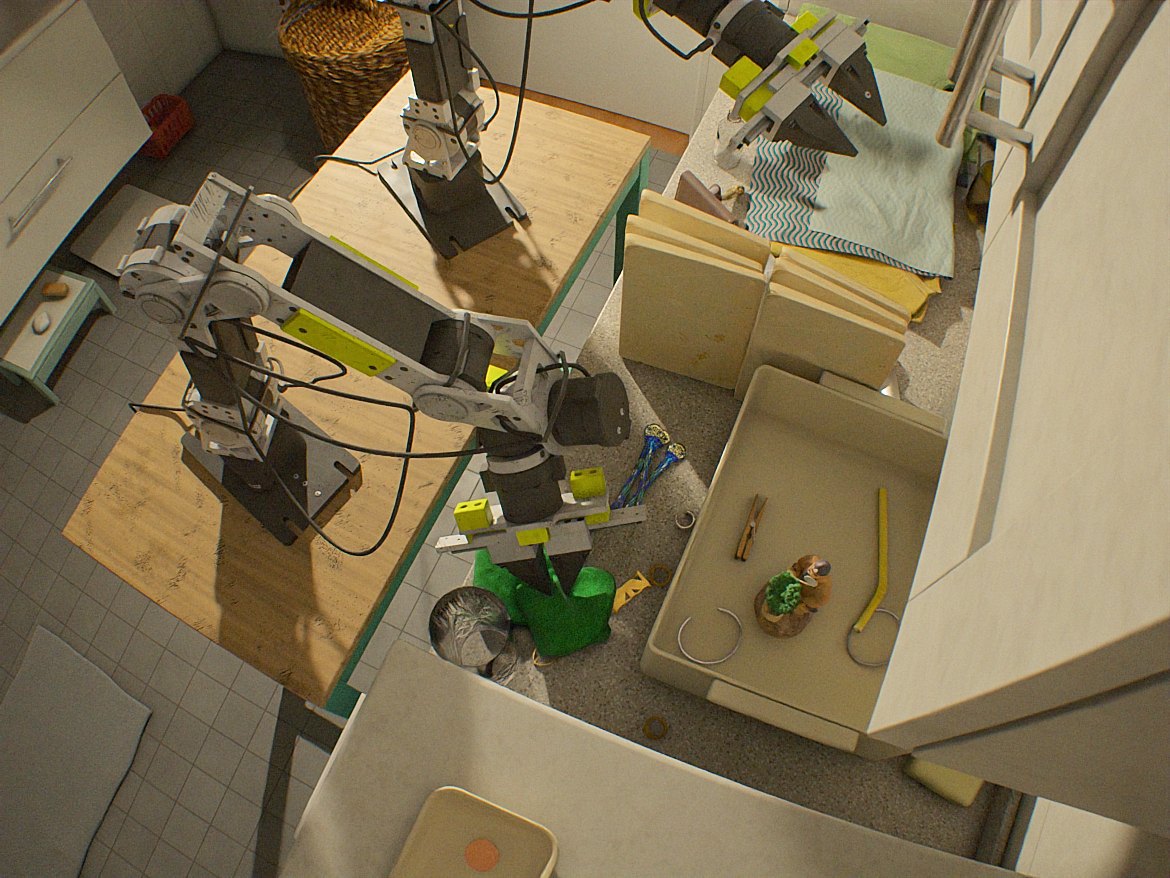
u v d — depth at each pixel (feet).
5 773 4.965
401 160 3.606
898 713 0.818
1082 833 1.808
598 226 3.501
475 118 3.078
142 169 7.666
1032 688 0.553
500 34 7.368
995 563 0.711
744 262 2.461
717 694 2.180
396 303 1.983
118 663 5.429
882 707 0.887
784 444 2.853
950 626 0.771
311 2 6.175
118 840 4.835
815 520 2.729
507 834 1.551
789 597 2.363
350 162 3.654
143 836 4.866
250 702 5.351
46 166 5.417
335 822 1.564
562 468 2.398
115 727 5.191
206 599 2.745
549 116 3.769
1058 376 0.770
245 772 5.128
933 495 2.765
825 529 2.715
